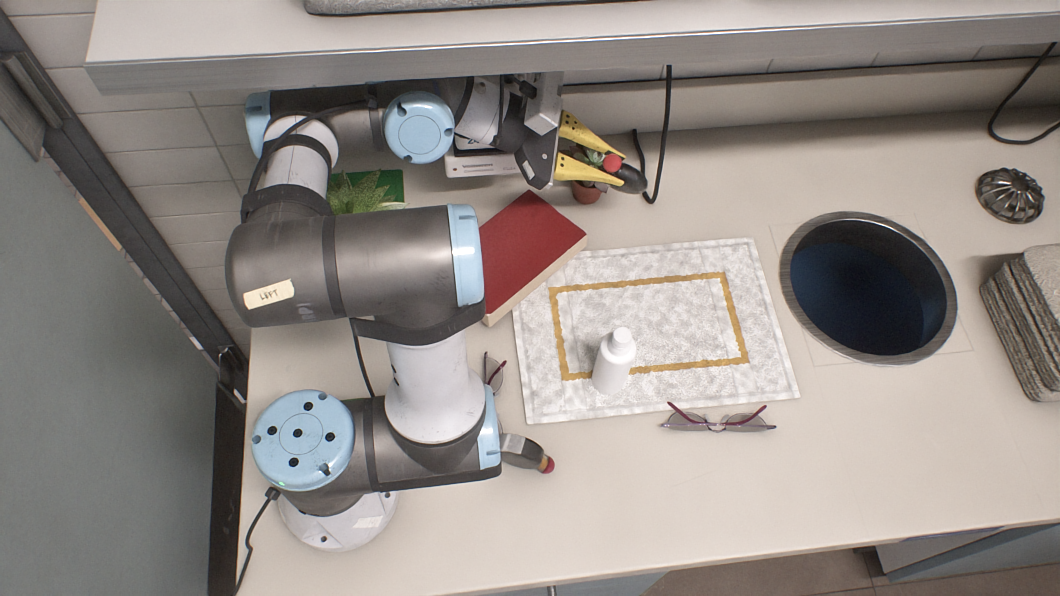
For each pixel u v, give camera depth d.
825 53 0.628
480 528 0.852
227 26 0.572
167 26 0.569
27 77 0.904
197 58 0.554
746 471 0.899
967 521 0.883
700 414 0.930
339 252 0.522
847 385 0.958
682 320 0.986
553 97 0.767
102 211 1.156
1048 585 1.729
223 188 1.163
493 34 0.582
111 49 0.555
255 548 0.830
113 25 0.566
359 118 0.687
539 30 0.586
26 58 0.892
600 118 1.099
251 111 0.686
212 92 0.992
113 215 1.167
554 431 0.910
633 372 0.948
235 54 0.559
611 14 0.598
